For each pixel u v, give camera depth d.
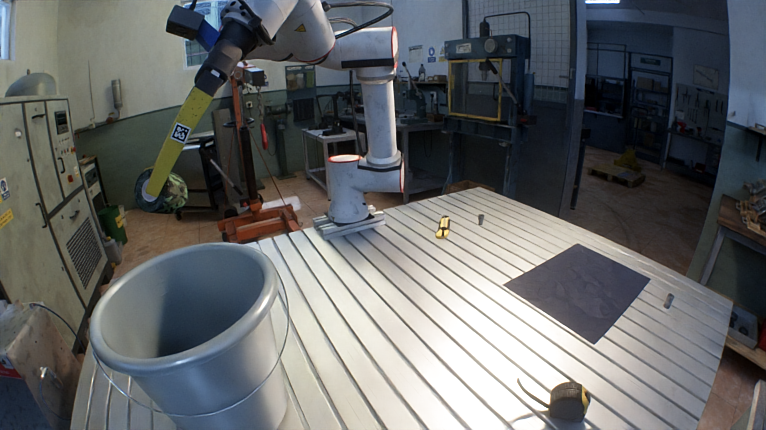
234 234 2.402
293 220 2.621
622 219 2.882
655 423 0.369
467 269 0.892
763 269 1.021
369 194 3.705
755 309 1.072
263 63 3.953
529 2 2.114
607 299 0.713
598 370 0.517
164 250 2.547
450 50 2.395
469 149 3.236
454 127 2.683
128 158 3.400
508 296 0.767
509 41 1.889
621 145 6.060
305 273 0.896
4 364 0.341
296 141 4.641
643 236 2.510
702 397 0.372
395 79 3.960
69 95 2.597
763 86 0.805
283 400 0.465
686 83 4.216
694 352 0.482
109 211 2.606
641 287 0.737
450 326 0.683
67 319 1.197
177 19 0.266
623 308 0.671
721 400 0.844
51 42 2.029
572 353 0.570
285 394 0.483
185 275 0.483
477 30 2.695
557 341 0.608
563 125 2.229
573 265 0.875
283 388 0.472
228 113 2.878
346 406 0.502
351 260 0.958
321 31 0.432
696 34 3.569
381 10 3.911
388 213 1.283
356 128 1.033
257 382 0.377
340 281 0.879
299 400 0.510
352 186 1.059
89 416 0.388
